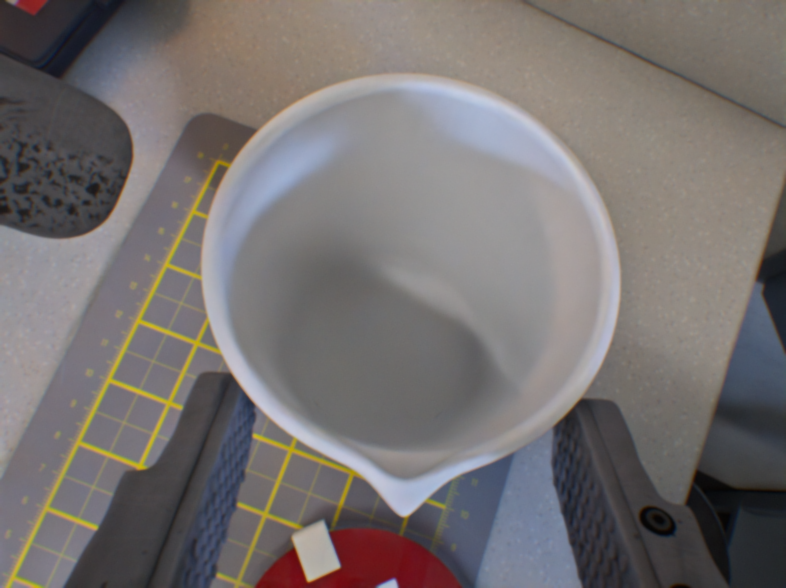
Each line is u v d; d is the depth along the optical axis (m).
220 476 0.118
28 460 0.234
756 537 1.009
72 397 0.242
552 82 0.307
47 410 0.240
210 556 0.117
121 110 0.280
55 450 0.236
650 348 0.274
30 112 0.096
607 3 0.295
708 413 0.268
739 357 0.617
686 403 0.269
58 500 0.232
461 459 0.128
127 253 0.260
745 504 1.013
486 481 0.249
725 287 0.286
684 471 0.260
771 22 0.265
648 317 0.278
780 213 0.405
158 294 0.257
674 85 0.314
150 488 0.108
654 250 0.287
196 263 0.262
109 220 0.265
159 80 0.286
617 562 0.110
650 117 0.307
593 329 0.141
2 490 0.231
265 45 0.296
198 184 0.272
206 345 0.253
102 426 0.240
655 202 0.294
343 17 0.305
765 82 0.293
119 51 0.288
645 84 0.312
